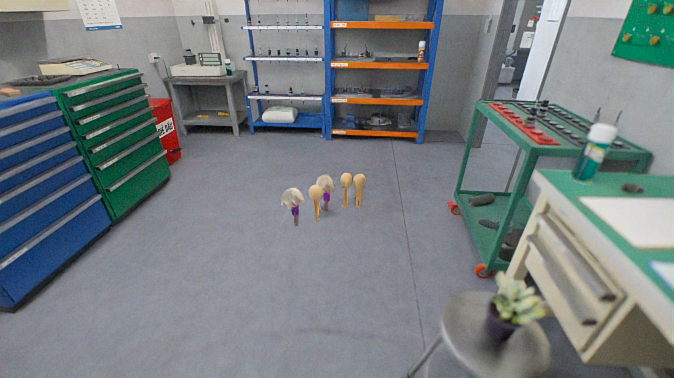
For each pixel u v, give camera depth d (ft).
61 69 6.187
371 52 11.310
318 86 12.197
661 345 2.412
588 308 2.550
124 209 6.980
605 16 4.771
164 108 9.113
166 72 11.083
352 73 11.787
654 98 3.875
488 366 2.580
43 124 5.024
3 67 5.889
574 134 4.264
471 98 11.053
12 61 6.046
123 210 6.951
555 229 3.009
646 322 2.285
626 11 4.354
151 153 7.806
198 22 11.397
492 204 6.830
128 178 6.912
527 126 4.560
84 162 5.968
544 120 4.897
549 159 6.181
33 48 6.443
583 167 3.031
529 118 4.533
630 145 4.078
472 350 2.711
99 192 6.348
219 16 11.211
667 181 3.120
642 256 2.130
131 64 9.363
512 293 2.518
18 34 6.115
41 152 5.021
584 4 5.272
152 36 10.210
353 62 10.039
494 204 6.830
